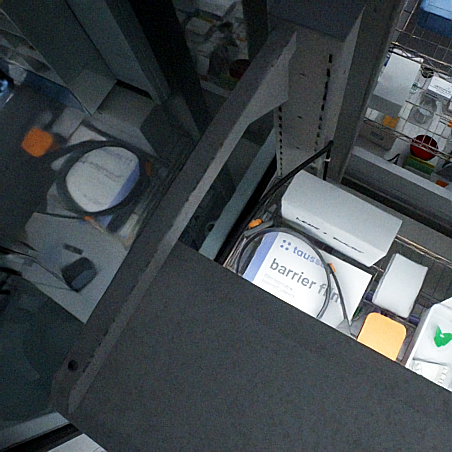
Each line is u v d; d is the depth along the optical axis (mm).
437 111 1596
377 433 305
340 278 698
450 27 816
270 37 393
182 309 359
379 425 307
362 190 1675
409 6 2309
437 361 666
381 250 611
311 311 688
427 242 1448
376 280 1437
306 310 690
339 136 1239
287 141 653
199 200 379
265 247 733
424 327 636
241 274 768
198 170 359
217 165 377
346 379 322
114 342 353
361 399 315
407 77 1134
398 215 1495
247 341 343
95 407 343
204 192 381
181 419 330
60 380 321
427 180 1336
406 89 1122
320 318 653
